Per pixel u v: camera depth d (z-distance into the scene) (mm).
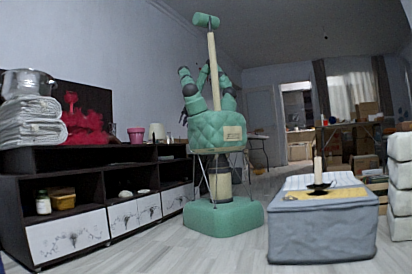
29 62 1509
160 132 2596
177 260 1239
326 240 955
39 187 1477
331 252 939
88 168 1475
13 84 1102
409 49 3766
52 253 1053
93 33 2117
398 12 2738
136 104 2678
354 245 892
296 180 1605
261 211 1713
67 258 1206
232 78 5938
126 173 2145
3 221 1054
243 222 1609
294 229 1020
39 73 1199
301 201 1065
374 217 854
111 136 1785
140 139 1938
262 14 3562
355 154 3174
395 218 942
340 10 3158
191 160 2535
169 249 1407
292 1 3096
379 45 4308
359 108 2729
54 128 1148
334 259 929
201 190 3105
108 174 2115
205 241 1513
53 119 1181
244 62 5978
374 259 839
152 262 1219
